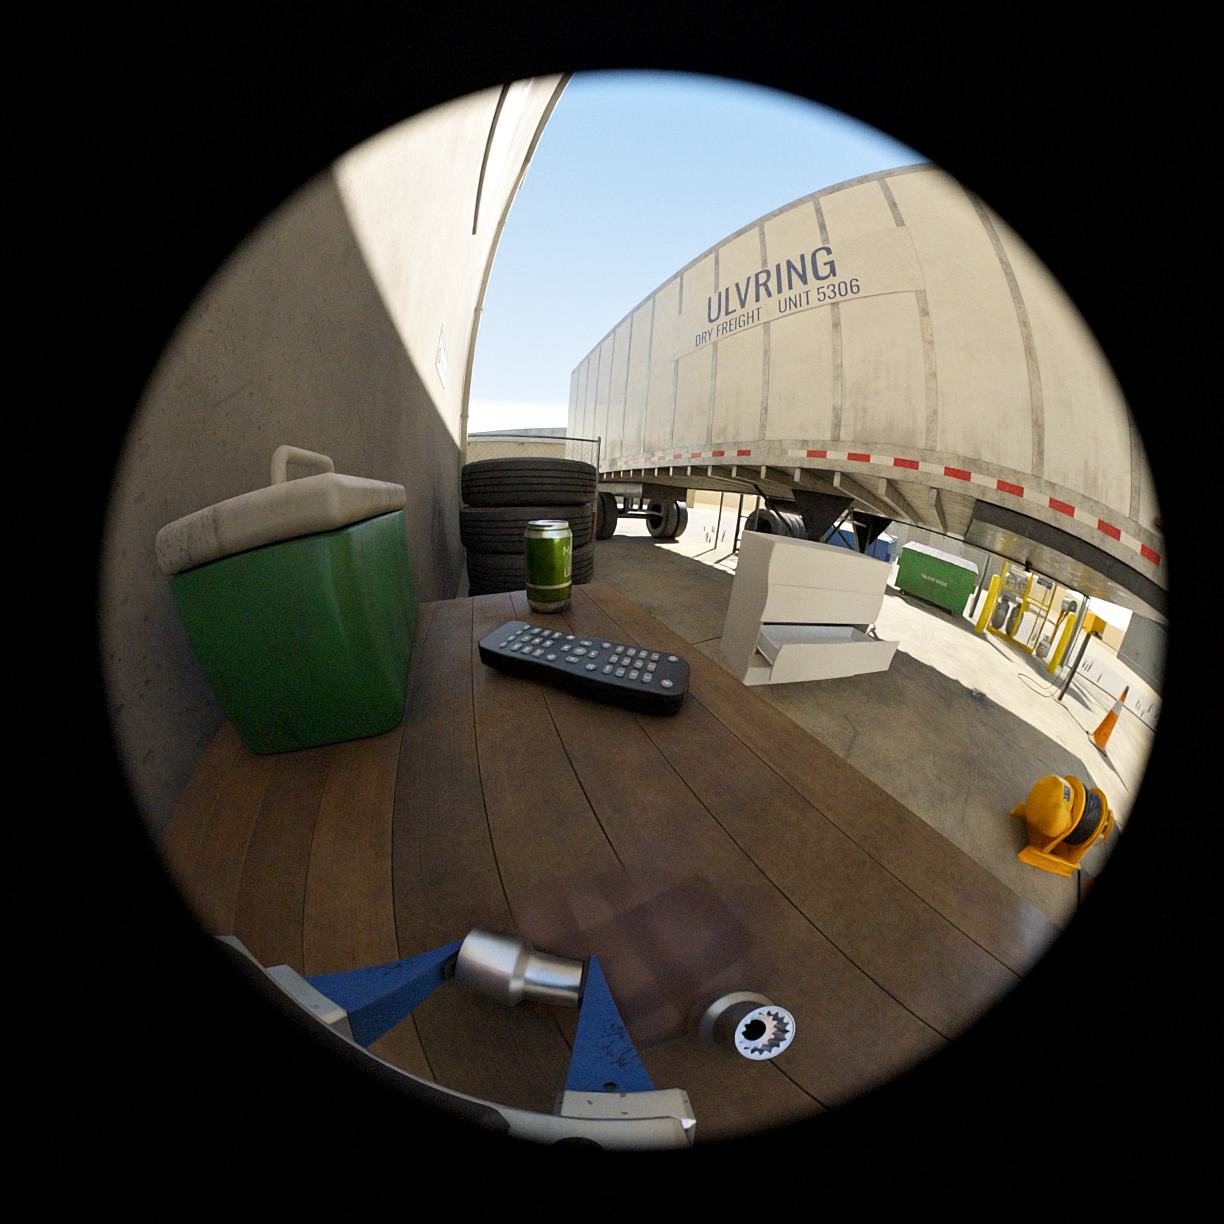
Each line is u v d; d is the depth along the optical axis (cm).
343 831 8.1
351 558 12.2
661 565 410.0
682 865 11.0
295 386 16.2
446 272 65.6
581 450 509.0
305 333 12.4
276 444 16.7
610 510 541.5
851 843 10.6
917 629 258.5
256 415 10.7
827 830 11.8
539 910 8.2
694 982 5.3
